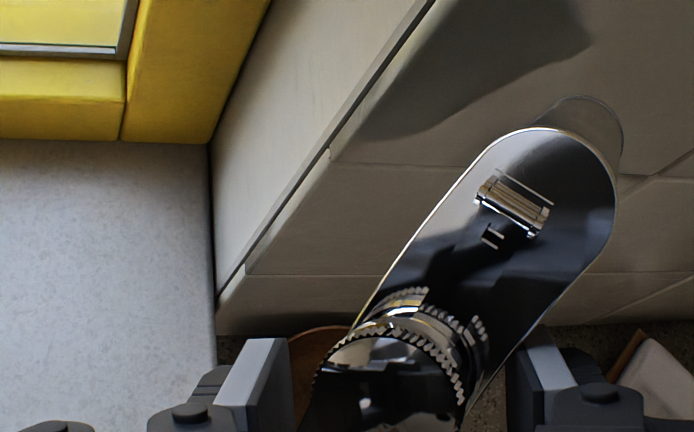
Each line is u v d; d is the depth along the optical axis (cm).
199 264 52.7
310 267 46.2
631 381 66.7
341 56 31.5
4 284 48.8
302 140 36.0
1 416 46.5
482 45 25.6
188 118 51.2
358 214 38.9
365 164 33.9
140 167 53.5
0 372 47.2
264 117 42.3
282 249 42.8
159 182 53.6
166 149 54.4
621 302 62.5
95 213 51.8
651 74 28.1
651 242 47.7
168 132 52.8
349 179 34.9
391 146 32.1
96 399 48.4
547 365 13.6
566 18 24.4
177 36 42.5
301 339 56.1
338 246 43.1
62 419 47.5
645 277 55.8
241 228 46.7
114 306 50.4
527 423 13.4
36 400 47.4
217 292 53.4
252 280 47.8
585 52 26.4
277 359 15.1
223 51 44.3
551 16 24.2
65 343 48.9
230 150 49.8
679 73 28.1
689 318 72.0
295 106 37.1
